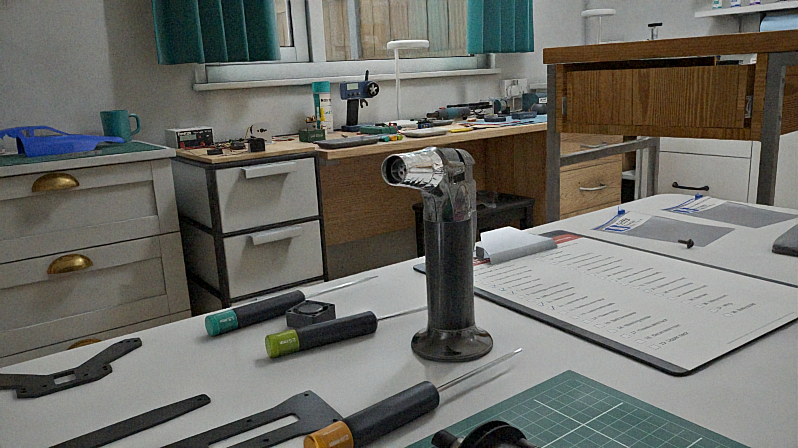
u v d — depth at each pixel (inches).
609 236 30.08
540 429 14.23
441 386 15.81
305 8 93.98
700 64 64.12
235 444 14.32
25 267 59.62
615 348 18.07
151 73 79.66
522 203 92.69
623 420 14.42
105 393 17.18
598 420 14.47
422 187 16.29
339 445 13.49
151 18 78.61
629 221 32.24
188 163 68.05
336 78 94.10
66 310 62.64
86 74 75.34
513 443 9.21
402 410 14.60
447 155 17.21
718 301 21.09
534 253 27.47
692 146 95.84
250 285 67.76
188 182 71.06
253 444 14.29
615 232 30.70
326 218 90.27
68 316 62.84
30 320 60.88
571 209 97.93
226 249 65.49
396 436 14.45
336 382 17.14
